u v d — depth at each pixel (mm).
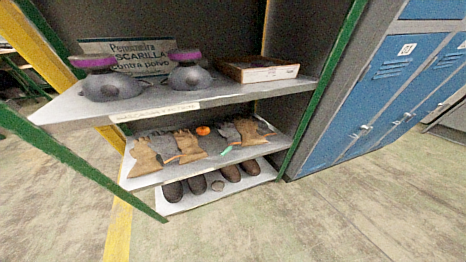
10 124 239
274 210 800
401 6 291
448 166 1026
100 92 318
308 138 632
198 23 536
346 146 775
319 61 474
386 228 717
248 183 845
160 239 698
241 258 634
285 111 704
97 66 295
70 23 430
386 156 1118
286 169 875
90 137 1403
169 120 777
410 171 997
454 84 700
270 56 665
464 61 563
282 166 782
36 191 927
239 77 420
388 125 779
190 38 559
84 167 347
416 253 636
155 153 601
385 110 624
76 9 416
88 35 459
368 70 393
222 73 541
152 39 439
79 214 803
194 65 376
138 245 680
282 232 712
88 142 1338
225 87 405
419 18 328
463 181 925
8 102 1867
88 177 372
